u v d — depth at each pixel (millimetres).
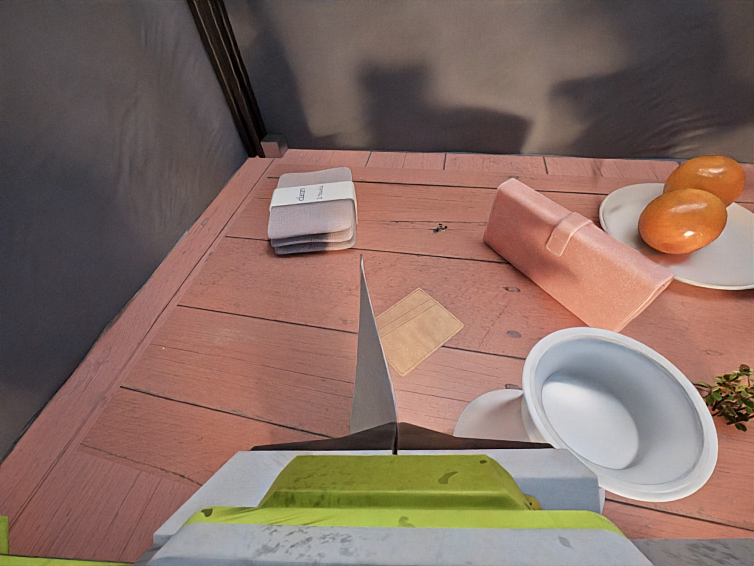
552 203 356
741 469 267
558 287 375
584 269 333
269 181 624
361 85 571
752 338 337
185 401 355
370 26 500
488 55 494
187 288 466
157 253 498
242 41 558
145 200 468
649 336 350
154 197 484
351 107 604
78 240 386
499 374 340
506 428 231
